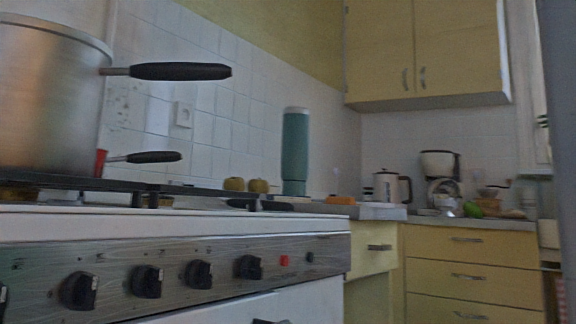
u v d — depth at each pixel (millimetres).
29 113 525
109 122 1304
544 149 2319
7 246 438
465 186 2500
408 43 2524
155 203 648
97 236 524
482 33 2329
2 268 432
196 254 650
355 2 2755
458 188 2169
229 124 1765
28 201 579
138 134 1388
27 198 575
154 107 1451
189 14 1631
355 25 2721
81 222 509
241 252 736
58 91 549
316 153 2345
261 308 767
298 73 2264
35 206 468
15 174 482
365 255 1208
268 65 2039
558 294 1682
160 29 1505
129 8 1404
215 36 1743
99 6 1215
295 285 900
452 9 2437
